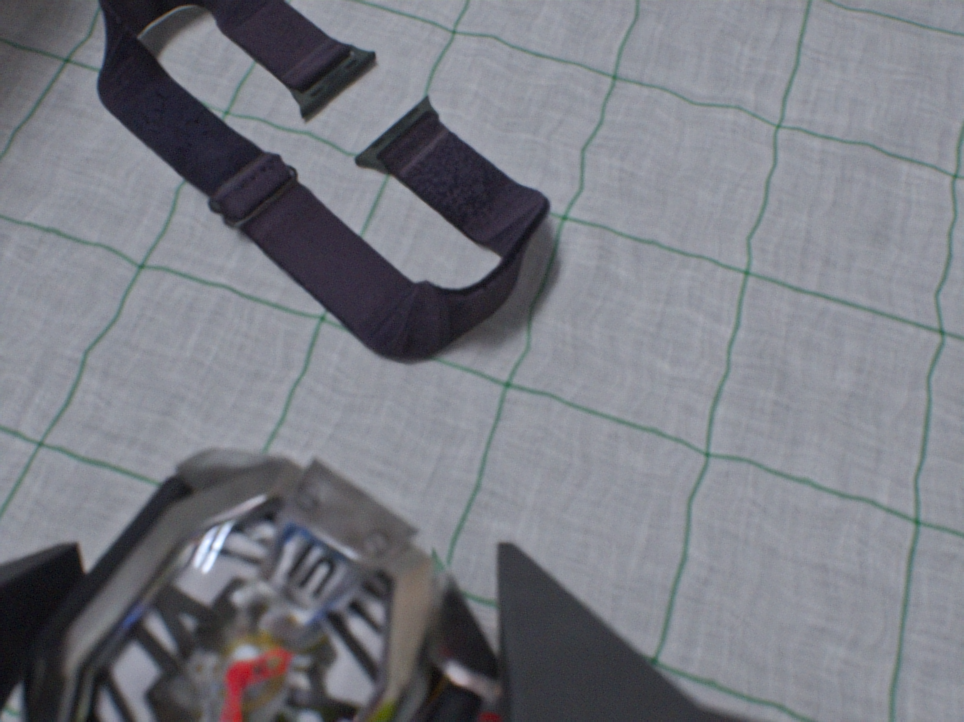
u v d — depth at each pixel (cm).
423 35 20.8
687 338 17.8
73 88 19.8
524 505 16.3
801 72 20.7
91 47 20.3
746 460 16.8
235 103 19.8
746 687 15.1
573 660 6.4
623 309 18.0
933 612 15.7
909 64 20.9
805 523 16.3
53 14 20.7
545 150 19.6
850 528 16.3
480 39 20.8
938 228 19.1
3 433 16.5
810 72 20.8
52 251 18.1
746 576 15.9
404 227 18.6
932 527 16.4
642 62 20.7
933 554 16.2
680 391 17.3
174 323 17.5
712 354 17.7
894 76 20.8
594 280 18.3
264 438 16.6
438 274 18.2
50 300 17.7
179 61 20.3
